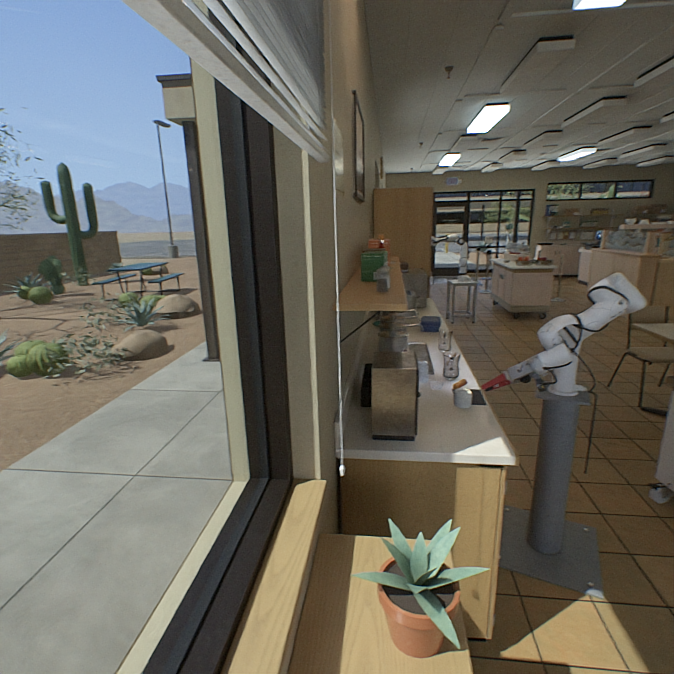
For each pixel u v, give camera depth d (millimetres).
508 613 1847
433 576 825
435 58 3682
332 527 1429
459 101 4961
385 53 3547
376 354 1600
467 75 4135
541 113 5711
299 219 994
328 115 1261
